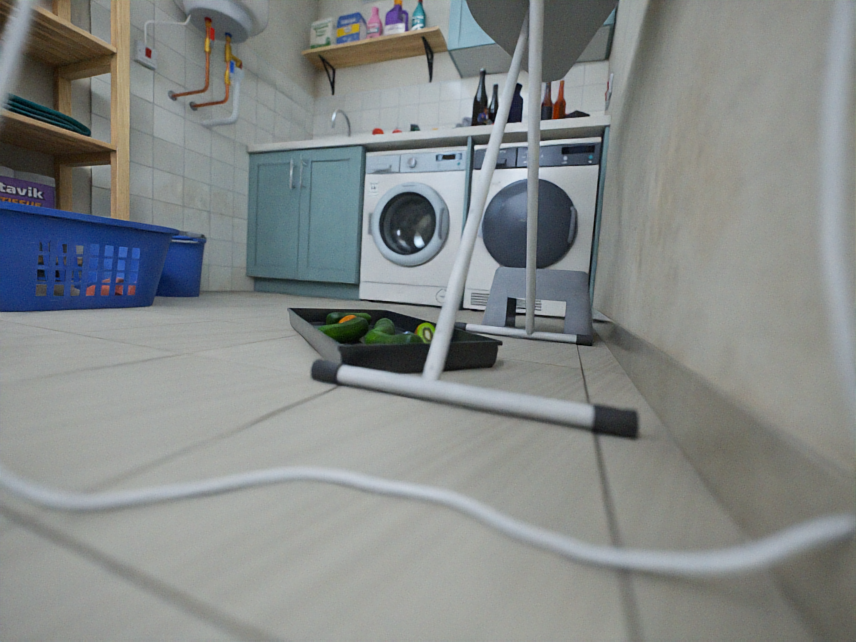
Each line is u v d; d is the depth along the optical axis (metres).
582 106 2.172
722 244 0.306
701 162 0.377
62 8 1.403
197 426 0.319
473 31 2.092
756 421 0.215
